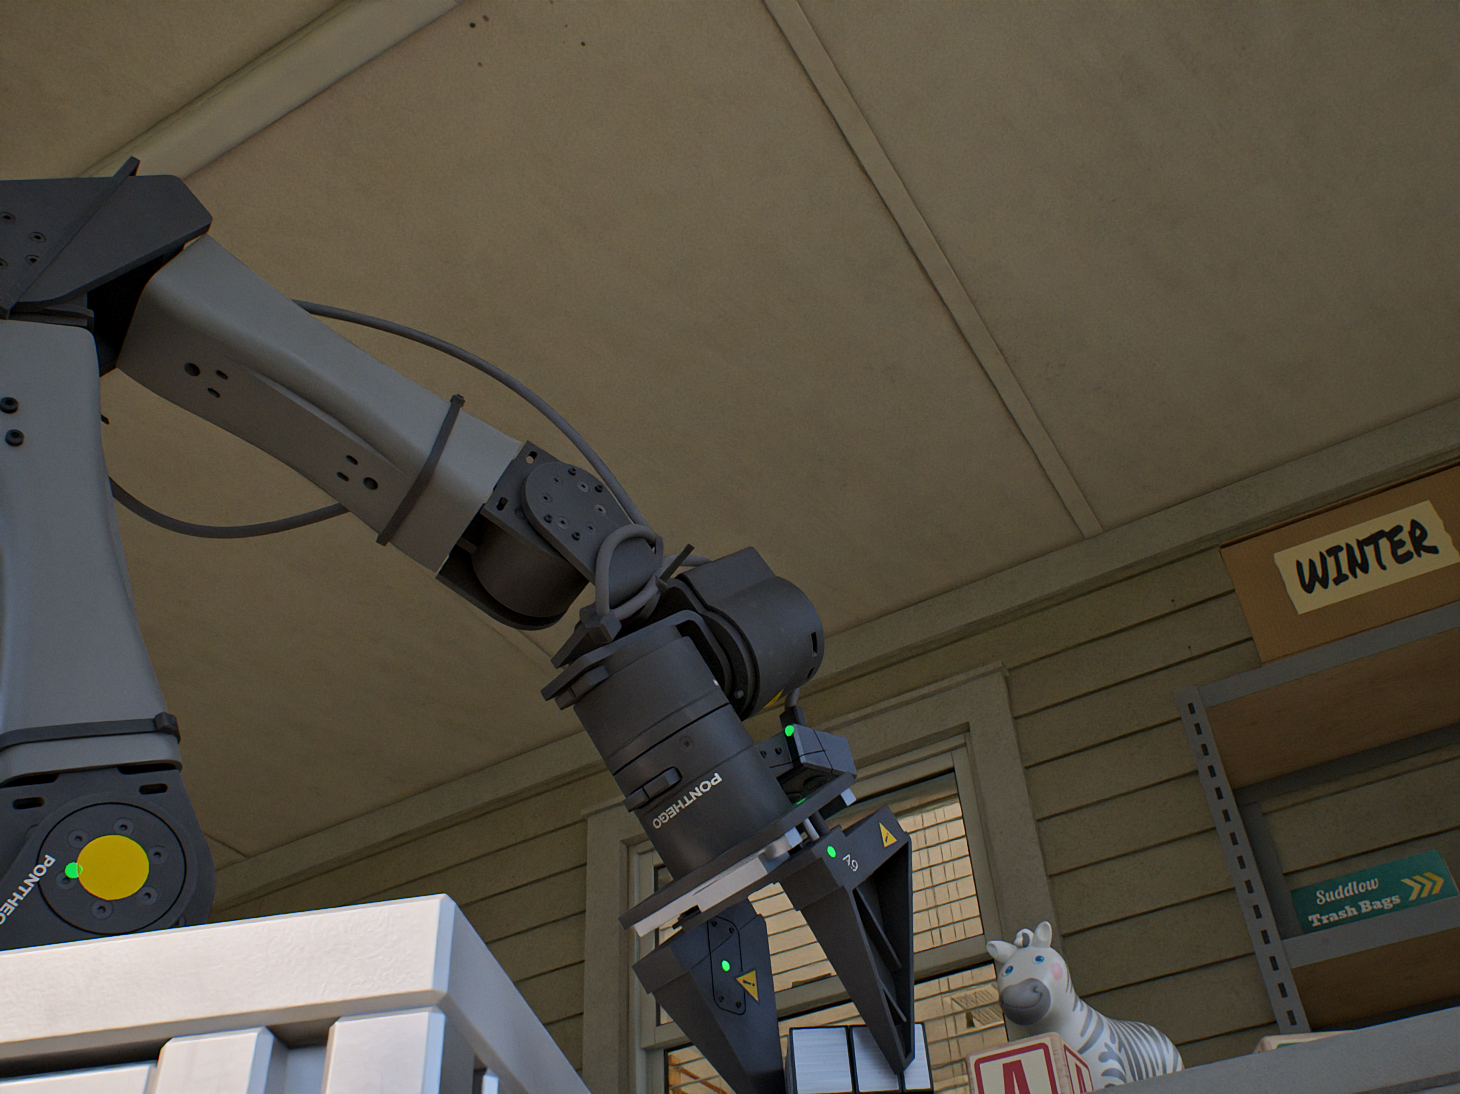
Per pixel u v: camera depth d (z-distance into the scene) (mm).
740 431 2616
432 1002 184
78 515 487
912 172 2196
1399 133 2182
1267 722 2260
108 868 415
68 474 495
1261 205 2275
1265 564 2251
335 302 2338
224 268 600
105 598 474
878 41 2021
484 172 2159
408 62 2012
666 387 2522
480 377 2482
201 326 581
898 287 2371
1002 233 2294
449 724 3316
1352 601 2138
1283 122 2157
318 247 2251
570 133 2113
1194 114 2139
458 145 2120
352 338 2400
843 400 2567
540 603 631
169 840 430
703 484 2722
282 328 597
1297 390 2602
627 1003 2876
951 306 2398
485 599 639
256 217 2202
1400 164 2226
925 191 2224
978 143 2161
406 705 3248
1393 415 2664
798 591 678
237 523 2744
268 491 2679
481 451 617
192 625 2982
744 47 2019
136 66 1996
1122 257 2344
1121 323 2456
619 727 595
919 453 2684
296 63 1935
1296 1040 551
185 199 602
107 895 410
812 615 674
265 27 1960
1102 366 2532
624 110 2088
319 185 2162
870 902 596
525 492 610
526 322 2391
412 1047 179
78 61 1986
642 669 596
